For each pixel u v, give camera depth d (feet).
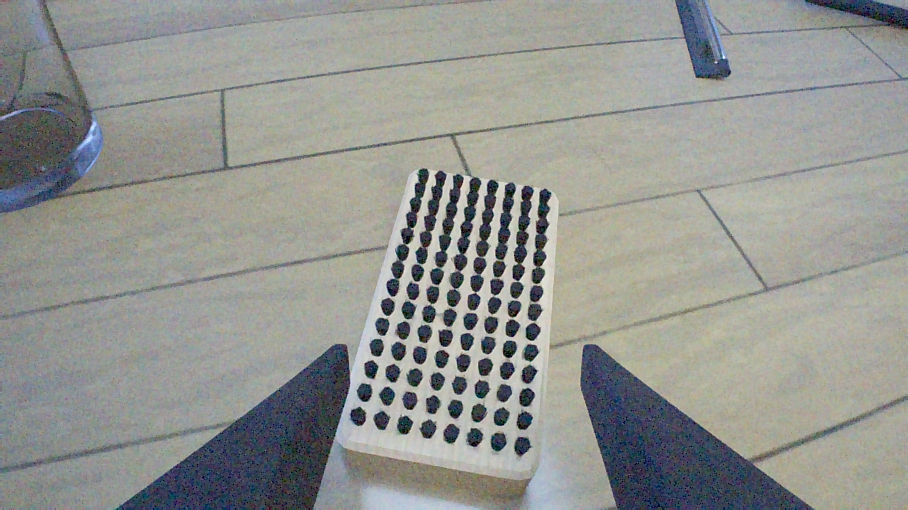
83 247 0.765
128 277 0.742
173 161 0.876
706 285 0.807
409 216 0.723
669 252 0.839
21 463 0.584
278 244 0.794
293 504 0.334
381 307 0.647
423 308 0.643
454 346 0.636
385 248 0.804
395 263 0.678
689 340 0.750
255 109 0.962
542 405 0.605
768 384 0.717
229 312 0.723
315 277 0.766
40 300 0.709
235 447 0.332
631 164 0.949
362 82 1.027
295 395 0.401
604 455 0.415
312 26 1.127
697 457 0.320
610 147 0.970
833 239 0.883
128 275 0.744
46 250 0.757
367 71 1.048
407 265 0.698
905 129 1.088
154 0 1.156
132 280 0.740
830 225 0.901
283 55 1.061
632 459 0.345
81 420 0.621
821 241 0.878
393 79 1.039
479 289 0.681
